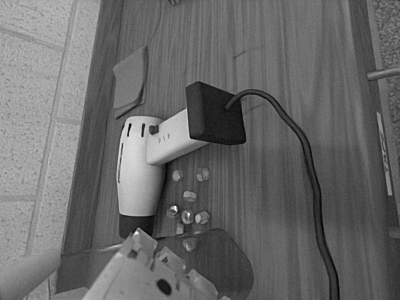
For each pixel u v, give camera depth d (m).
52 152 0.613
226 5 0.377
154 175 0.371
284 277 0.233
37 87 0.612
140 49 0.562
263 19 0.314
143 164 0.367
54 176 0.608
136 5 0.681
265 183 0.268
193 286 0.120
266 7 0.314
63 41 0.671
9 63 0.581
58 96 0.642
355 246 0.195
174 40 0.481
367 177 0.198
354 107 0.214
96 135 0.655
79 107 0.673
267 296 0.243
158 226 0.405
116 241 0.509
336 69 0.232
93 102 0.663
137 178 0.362
